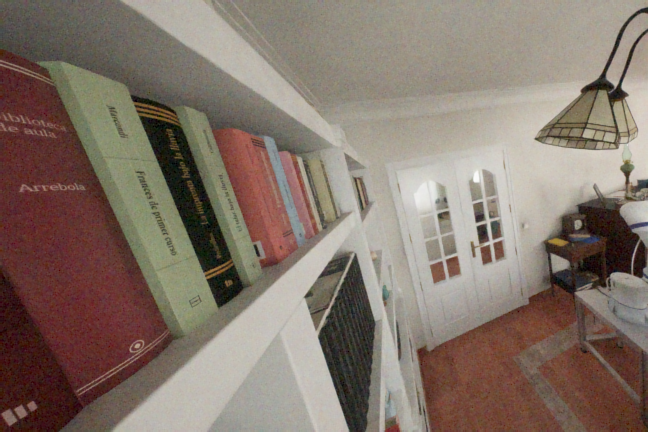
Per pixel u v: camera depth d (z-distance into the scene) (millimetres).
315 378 186
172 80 160
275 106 238
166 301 108
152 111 123
